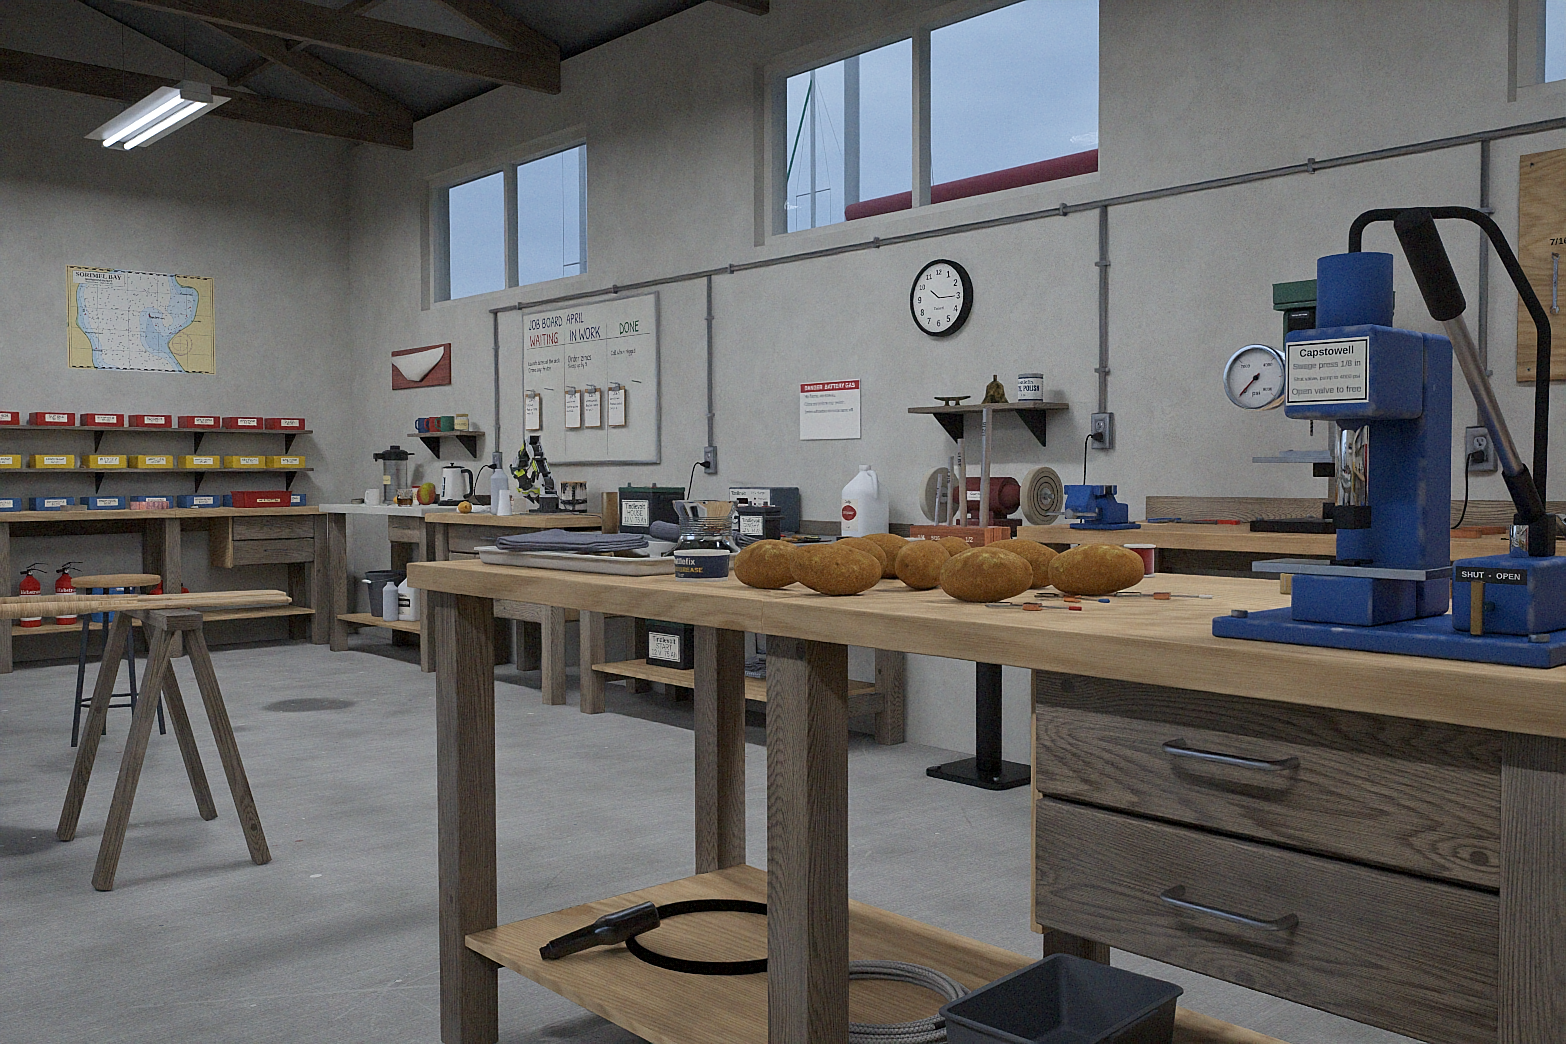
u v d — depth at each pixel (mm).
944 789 4531
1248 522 4209
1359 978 1237
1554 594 1207
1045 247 4783
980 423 5023
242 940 3093
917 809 4265
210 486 8407
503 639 7519
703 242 6205
